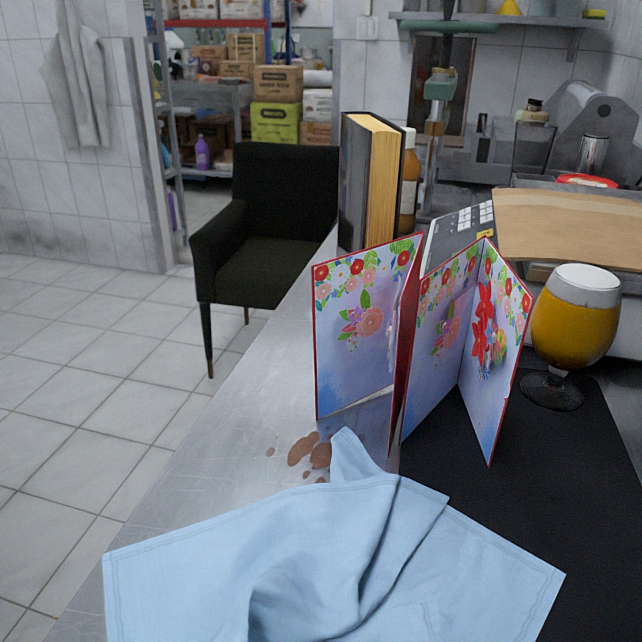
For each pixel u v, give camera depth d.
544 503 0.424
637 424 0.516
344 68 2.055
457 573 0.368
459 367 0.550
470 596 0.352
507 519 0.410
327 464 0.465
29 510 1.461
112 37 2.235
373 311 0.471
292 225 2.024
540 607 0.345
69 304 2.530
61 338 2.261
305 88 4.260
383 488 0.422
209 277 1.770
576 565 0.374
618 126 1.098
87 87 2.338
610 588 0.357
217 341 2.261
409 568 0.371
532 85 1.906
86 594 0.353
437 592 0.355
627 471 0.455
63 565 1.314
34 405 1.865
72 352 2.168
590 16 1.632
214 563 0.372
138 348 2.203
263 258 1.867
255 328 2.360
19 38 2.350
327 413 0.520
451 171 1.246
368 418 0.521
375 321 0.479
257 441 0.490
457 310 0.457
